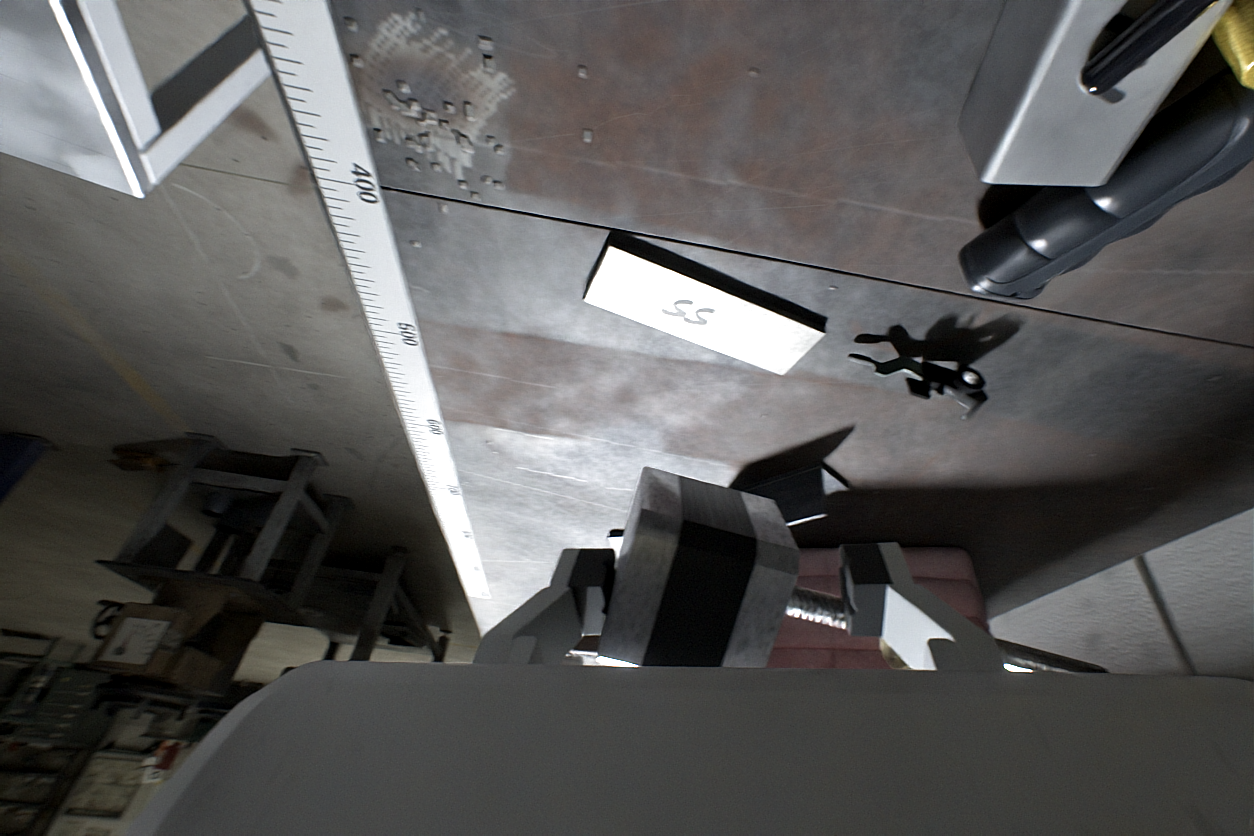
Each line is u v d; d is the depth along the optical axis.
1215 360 0.296
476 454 0.449
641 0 0.191
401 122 0.234
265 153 1.268
